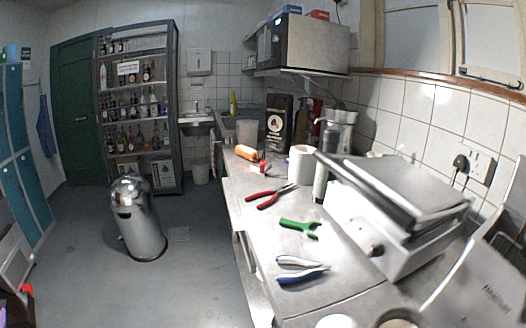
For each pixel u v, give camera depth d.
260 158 0.996
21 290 0.643
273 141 1.058
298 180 0.759
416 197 0.341
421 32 0.633
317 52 0.911
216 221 1.960
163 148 2.175
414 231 0.315
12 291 0.514
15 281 0.586
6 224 0.663
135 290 1.124
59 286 0.900
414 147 0.693
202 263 1.462
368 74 0.883
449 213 0.300
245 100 2.528
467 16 0.375
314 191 0.645
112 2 1.546
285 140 1.028
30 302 0.585
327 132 0.565
